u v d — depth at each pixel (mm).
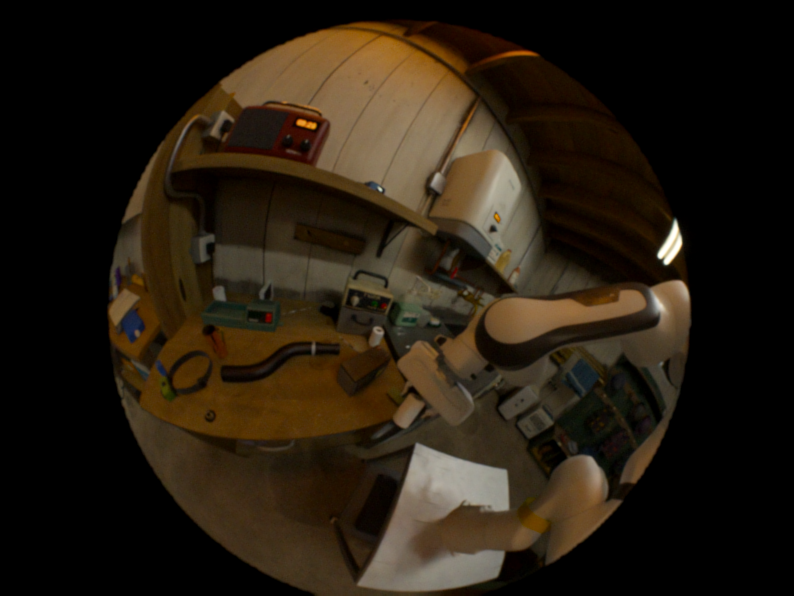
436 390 268
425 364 288
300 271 520
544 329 100
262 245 386
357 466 651
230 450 237
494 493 213
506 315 132
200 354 170
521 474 714
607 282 694
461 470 292
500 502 178
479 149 431
